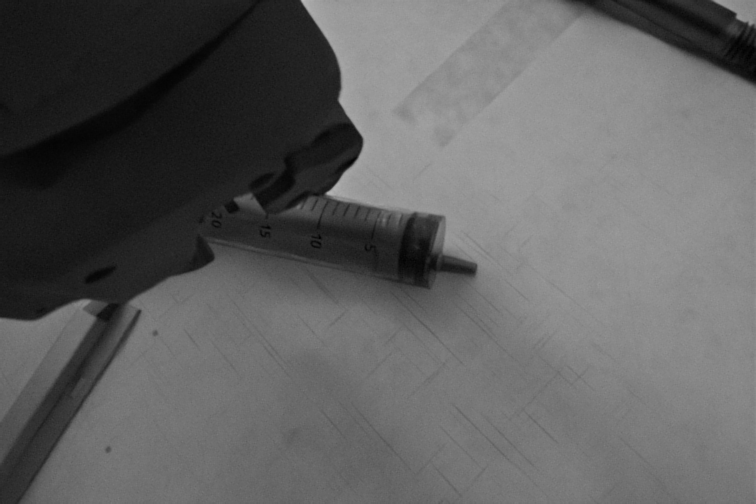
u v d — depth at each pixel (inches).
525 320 6.05
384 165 7.10
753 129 6.41
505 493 5.45
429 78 7.49
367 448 5.83
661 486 5.24
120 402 6.51
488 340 6.04
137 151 2.61
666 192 6.31
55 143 2.59
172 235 2.89
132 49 2.10
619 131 6.70
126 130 2.62
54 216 2.52
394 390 6.01
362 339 6.29
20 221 2.51
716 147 6.41
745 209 6.08
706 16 6.47
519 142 6.89
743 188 6.18
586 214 6.38
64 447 6.42
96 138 2.60
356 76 7.72
